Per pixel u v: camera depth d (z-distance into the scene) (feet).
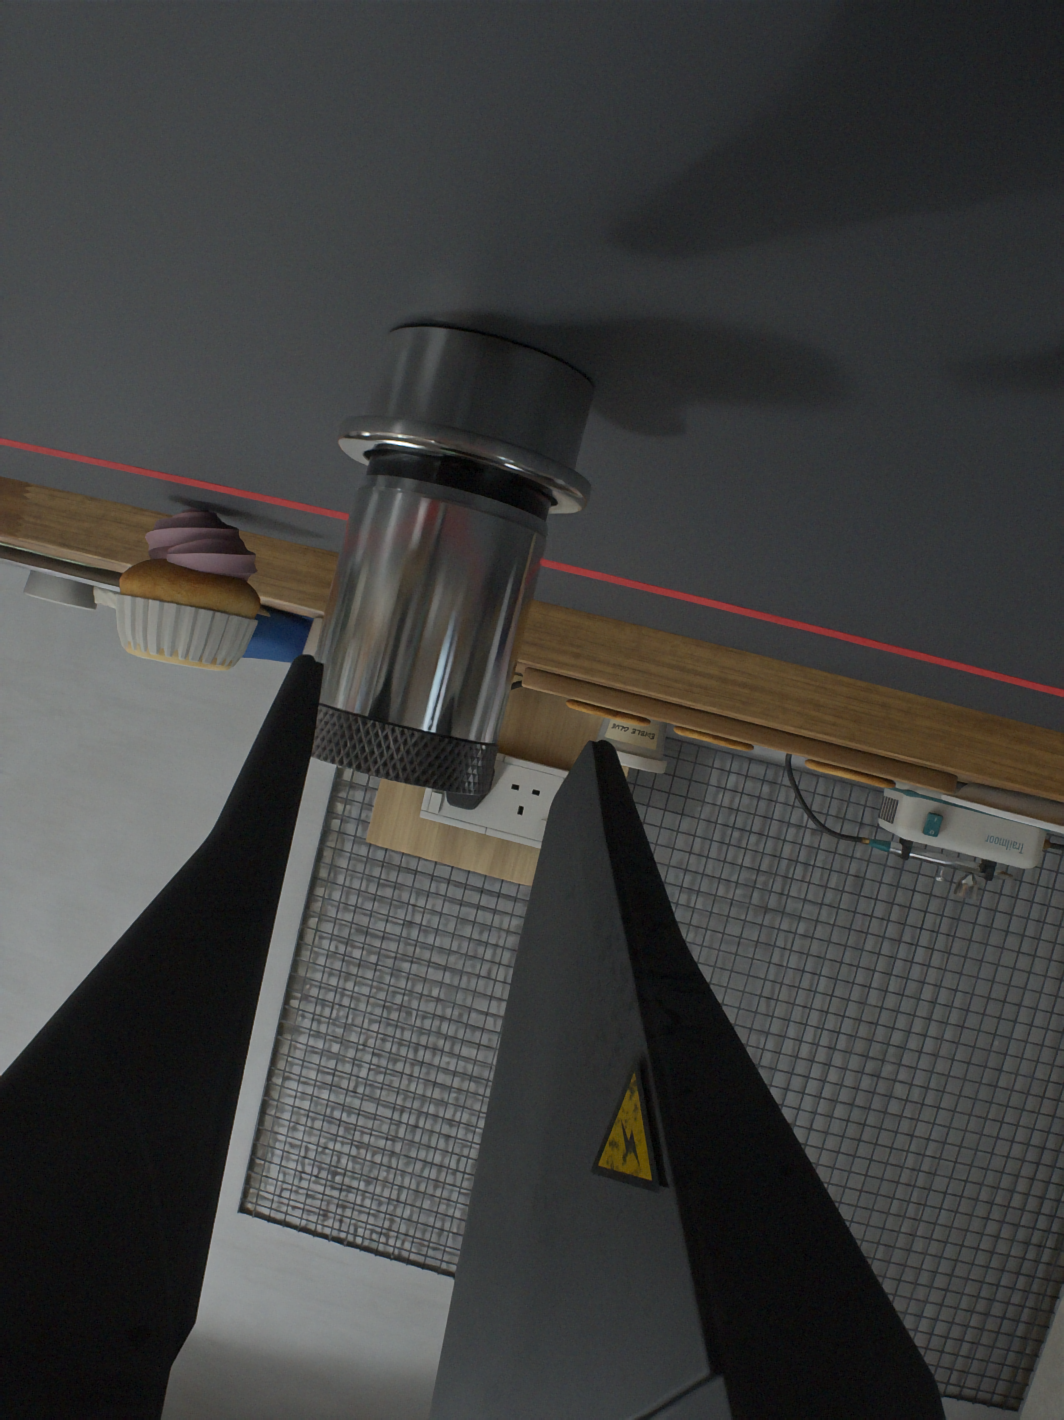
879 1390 0.271
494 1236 0.396
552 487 0.464
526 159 0.285
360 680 0.461
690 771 4.305
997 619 0.830
